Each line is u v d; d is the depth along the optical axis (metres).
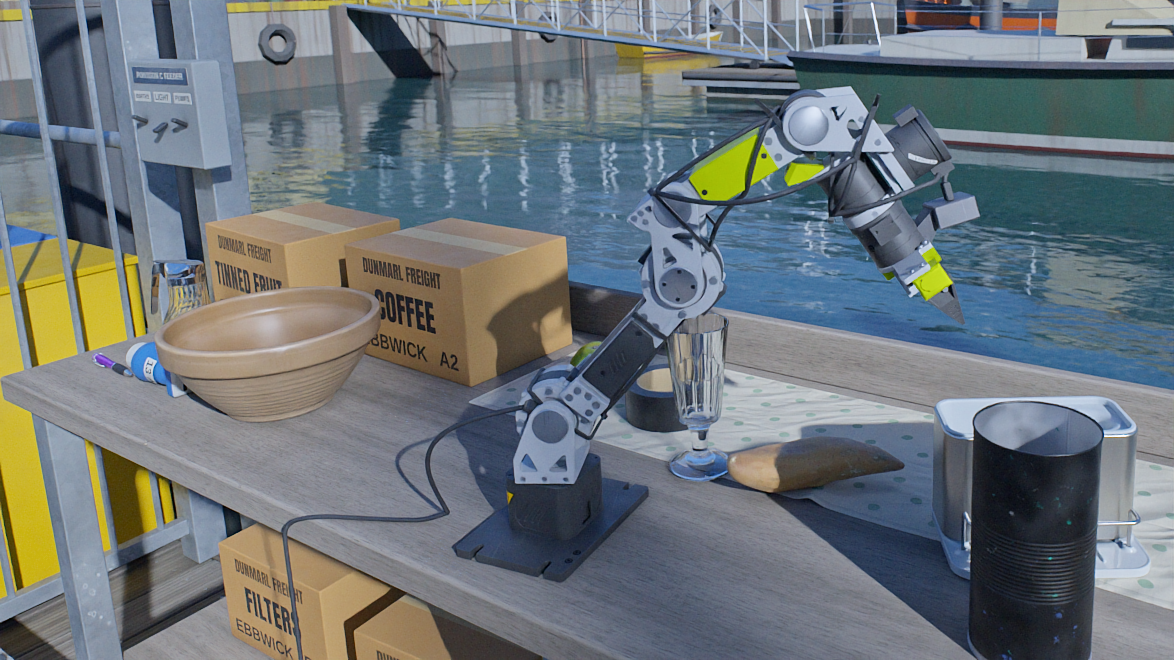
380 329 1.503
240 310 1.434
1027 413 0.829
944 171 0.918
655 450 1.187
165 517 2.519
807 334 1.375
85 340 2.321
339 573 1.543
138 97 2.050
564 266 1.532
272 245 1.553
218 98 1.965
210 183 2.067
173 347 1.225
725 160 0.907
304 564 1.570
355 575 1.550
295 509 1.072
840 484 1.091
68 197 3.193
